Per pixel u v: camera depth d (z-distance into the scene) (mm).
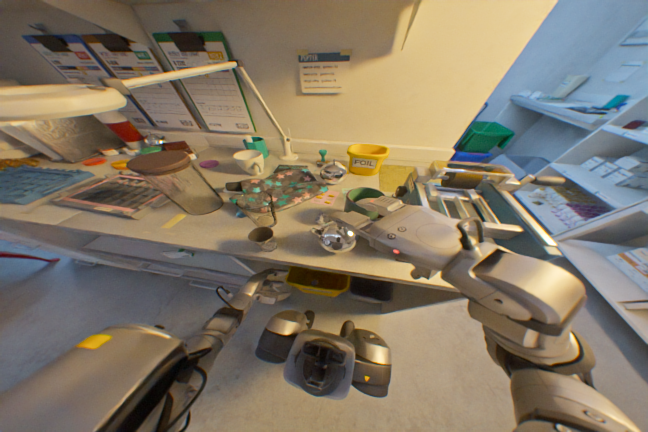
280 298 459
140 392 93
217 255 802
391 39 444
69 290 1128
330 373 296
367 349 399
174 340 115
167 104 686
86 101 240
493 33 408
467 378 821
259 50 507
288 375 325
